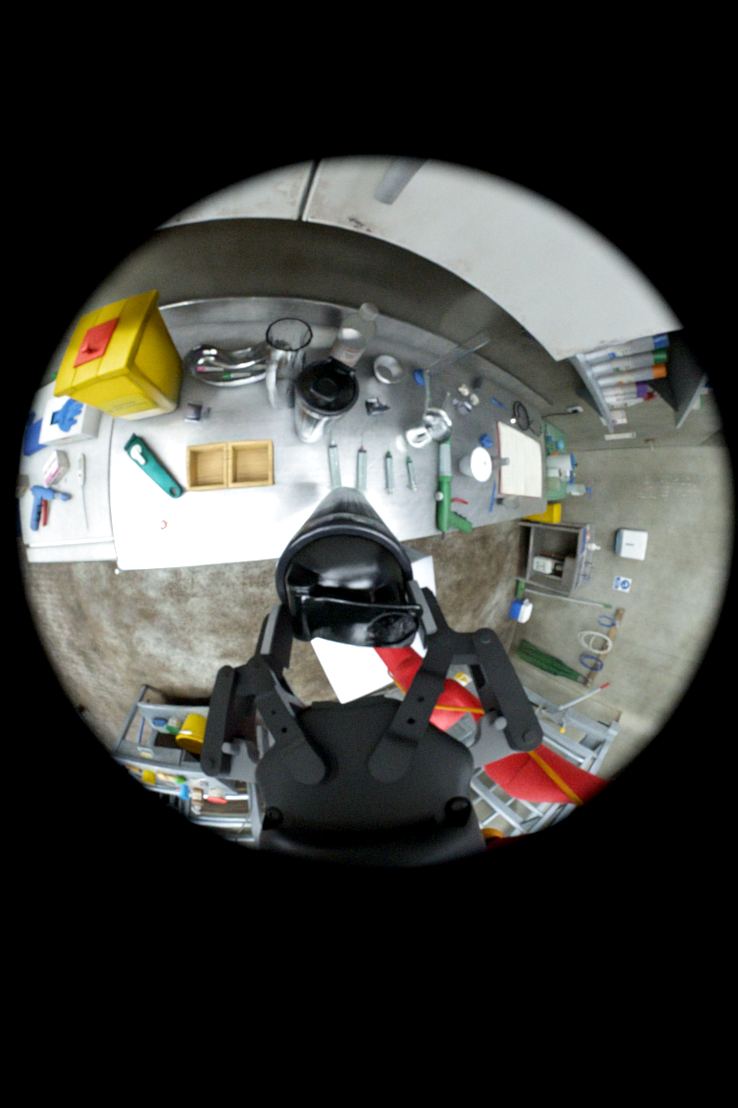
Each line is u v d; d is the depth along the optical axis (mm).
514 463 738
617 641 1197
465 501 604
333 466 447
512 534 2307
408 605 94
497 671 62
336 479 450
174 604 935
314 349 408
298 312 344
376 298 337
